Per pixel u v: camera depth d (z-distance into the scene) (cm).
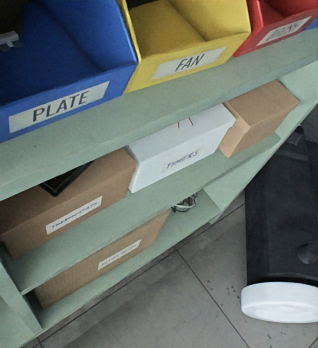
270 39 34.3
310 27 39.4
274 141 63.0
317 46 38.2
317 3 35.8
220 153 58.4
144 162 42.9
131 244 67.1
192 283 87.1
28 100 19.4
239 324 84.2
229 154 57.3
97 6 23.7
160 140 45.1
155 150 44.0
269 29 31.1
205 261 91.3
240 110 51.9
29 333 65.4
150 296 82.9
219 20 30.8
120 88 25.6
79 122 24.7
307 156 94.0
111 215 47.5
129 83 26.0
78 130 24.3
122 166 41.5
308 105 56.4
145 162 43.1
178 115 28.3
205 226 97.0
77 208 41.4
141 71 25.1
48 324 66.9
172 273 87.3
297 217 82.0
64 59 27.5
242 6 28.1
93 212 46.0
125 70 23.2
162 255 89.3
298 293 70.6
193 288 86.5
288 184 87.0
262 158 70.1
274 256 75.2
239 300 87.6
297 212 82.8
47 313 67.9
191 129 47.4
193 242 93.5
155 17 33.6
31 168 21.8
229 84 31.0
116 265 74.5
